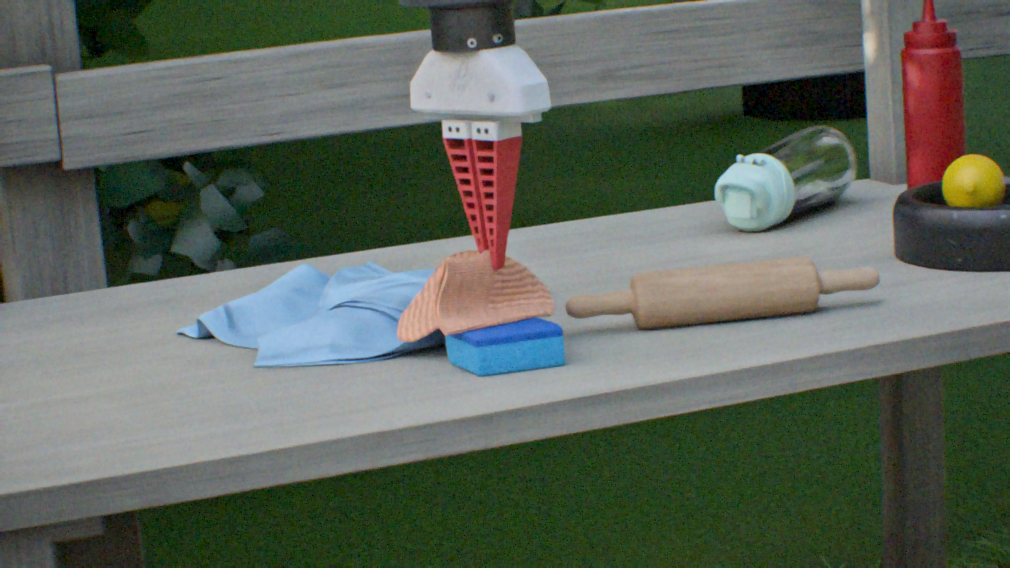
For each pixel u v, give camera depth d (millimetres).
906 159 1974
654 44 2209
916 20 2157
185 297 1888
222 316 1713
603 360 1553
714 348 1563
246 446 1398
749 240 1949
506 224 1559
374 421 1436
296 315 1735
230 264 3064
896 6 2146
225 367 1618
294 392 1529
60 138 2008
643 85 2212
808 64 2277
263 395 1526
